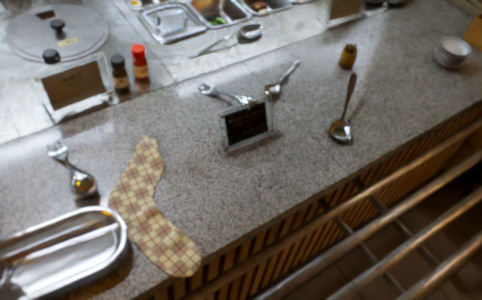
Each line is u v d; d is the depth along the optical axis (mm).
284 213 860
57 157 862
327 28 1299
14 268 715
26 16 1149
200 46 1166
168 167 889
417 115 1090
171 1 1284
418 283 856
